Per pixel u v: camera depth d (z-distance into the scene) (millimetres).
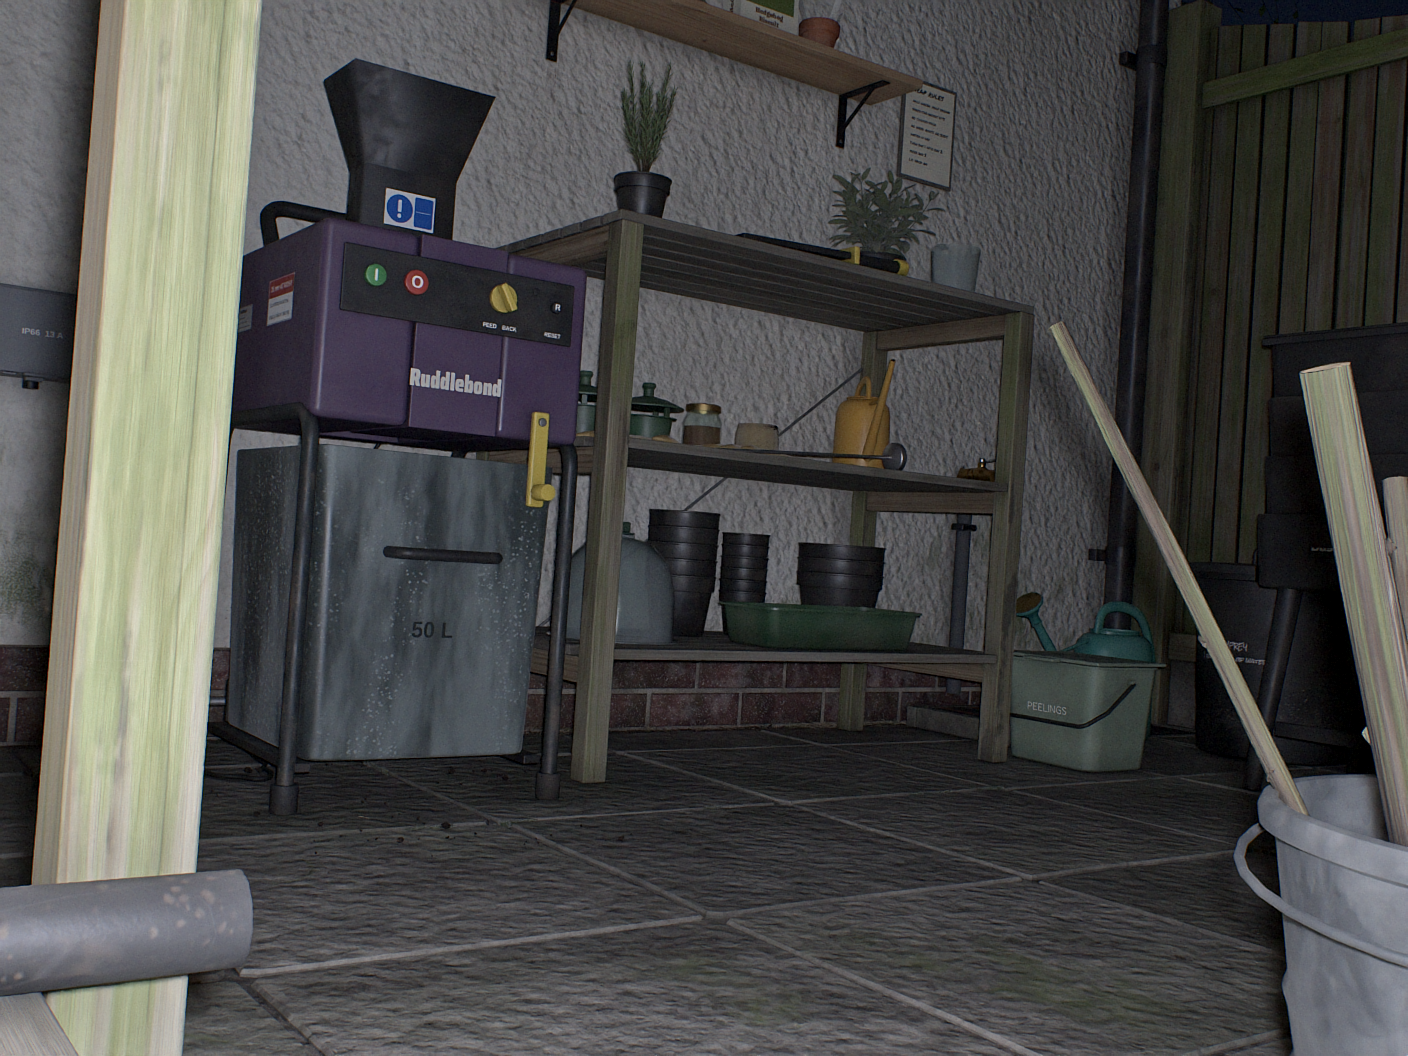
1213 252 3435
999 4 3179
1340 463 517
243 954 408
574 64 2527
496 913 1299
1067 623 3367
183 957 398
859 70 2745
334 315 1693
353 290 1703
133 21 423
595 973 1139
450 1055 940
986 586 3196
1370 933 543
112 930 386
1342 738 2305
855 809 1969
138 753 429
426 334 1765
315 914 1254
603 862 1533
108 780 424
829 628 2350
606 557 2036
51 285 2022
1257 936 1411
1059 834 1883
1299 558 2357
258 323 1877
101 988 424
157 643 431
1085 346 3383
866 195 2751
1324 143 3209
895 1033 1045
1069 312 3346
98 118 444
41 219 2012
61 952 377
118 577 424
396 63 2326
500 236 2447
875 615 2406
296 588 1674
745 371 2773
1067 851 1772
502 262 1826
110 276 421
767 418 2808
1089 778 2432
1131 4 3458
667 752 2387
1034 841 1823
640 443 2071
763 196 2789
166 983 435
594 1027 1013
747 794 2031
